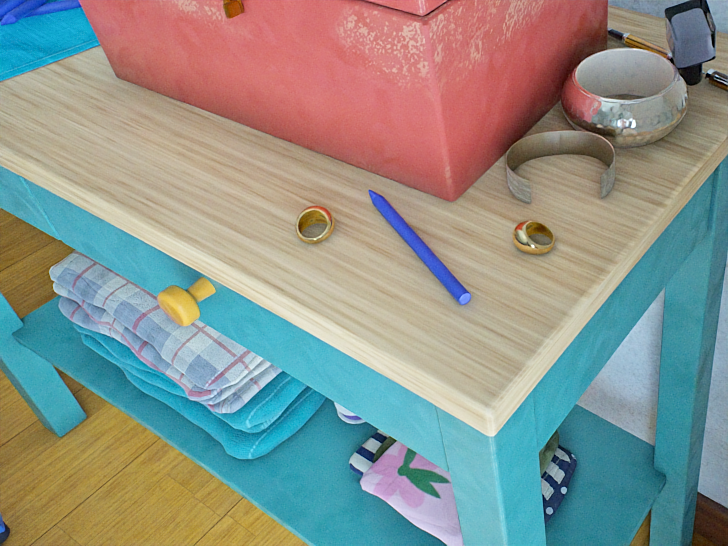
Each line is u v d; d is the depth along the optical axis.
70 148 0.575
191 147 0.571
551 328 0.428
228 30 0.529
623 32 0.670
